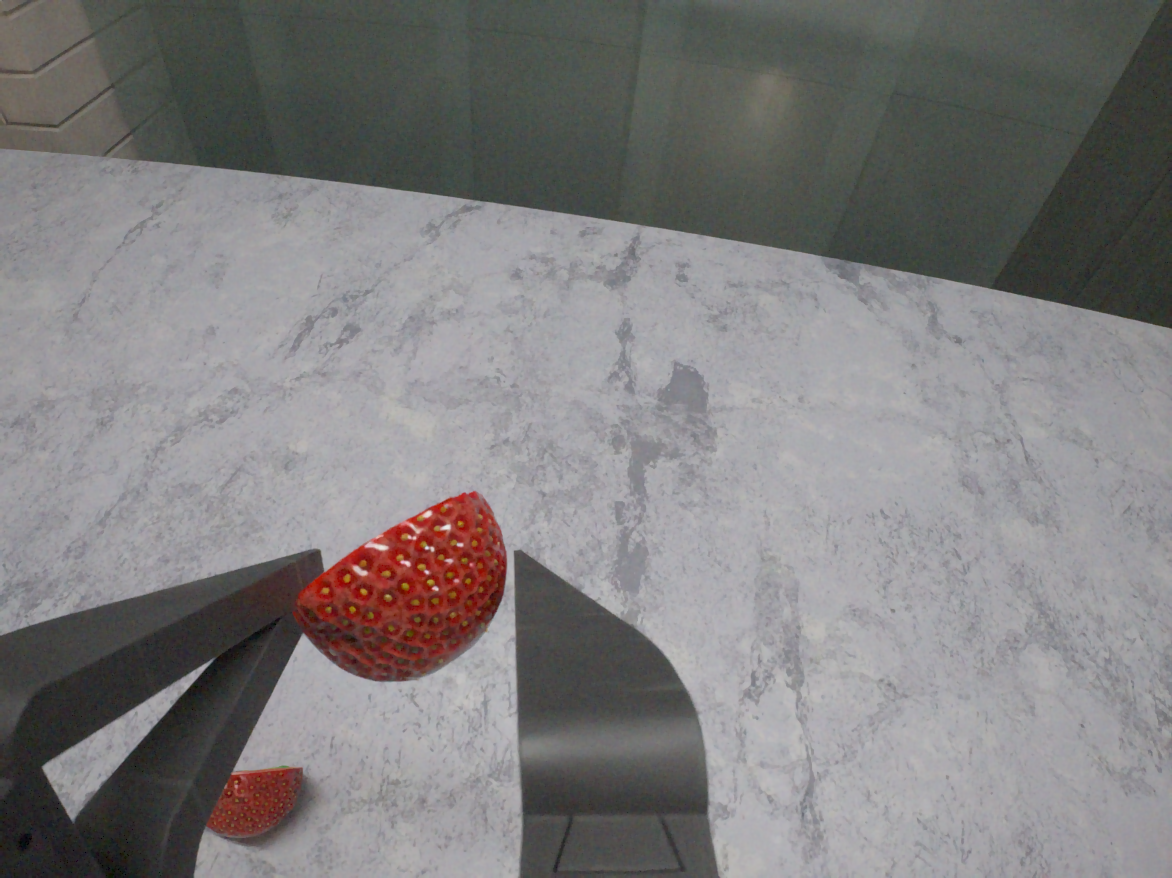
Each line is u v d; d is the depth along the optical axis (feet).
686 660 1.052
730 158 3.193
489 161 3.414
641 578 1.139
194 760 0.330
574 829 0.209
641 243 1.755
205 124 3.464
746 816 0.908
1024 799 0.934
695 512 1.232
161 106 3.223
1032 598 1.159
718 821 0.902
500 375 1.415
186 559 1.093
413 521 0.371
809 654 1.070
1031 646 1.098
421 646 0.378
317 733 0.938
